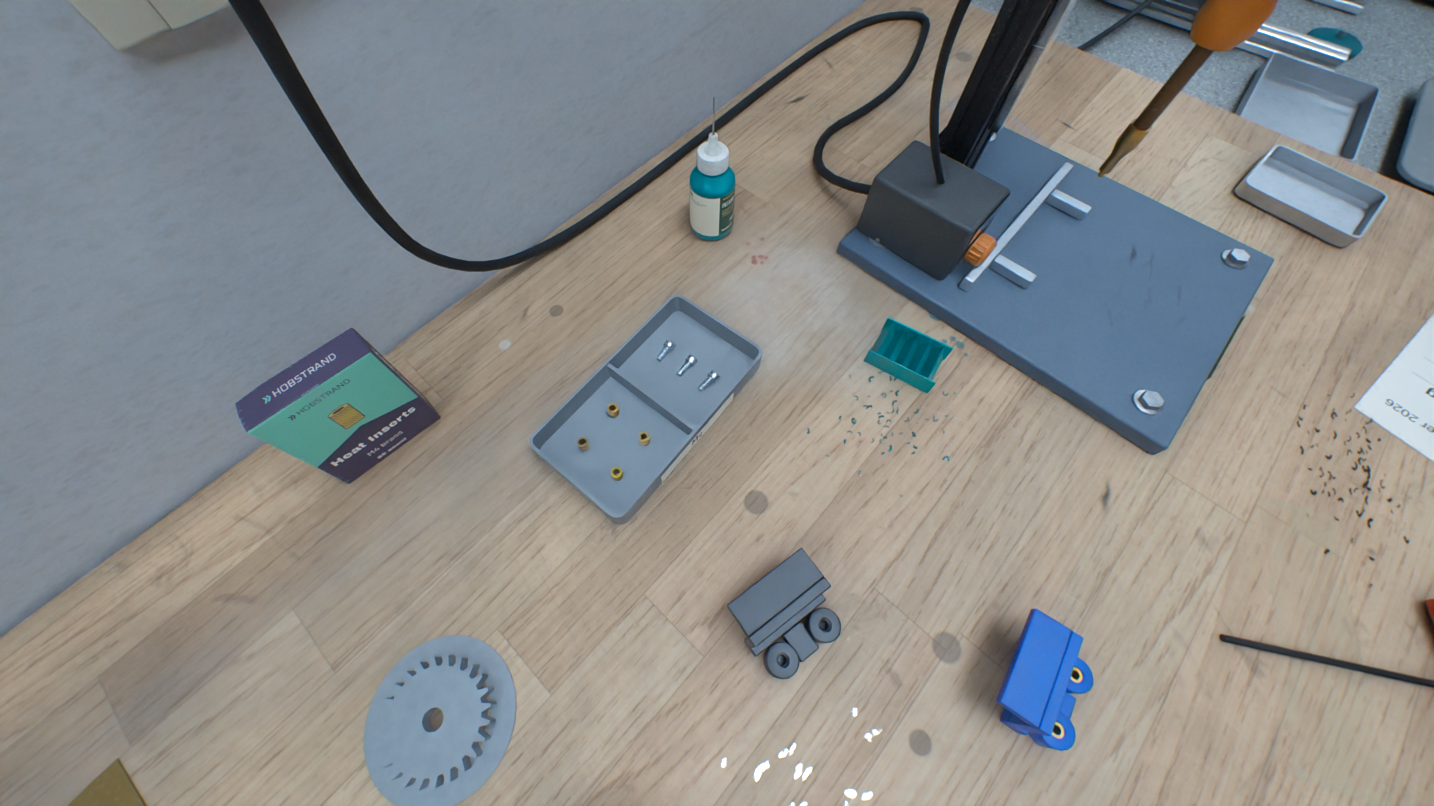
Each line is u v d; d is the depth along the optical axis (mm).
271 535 298
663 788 243
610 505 301
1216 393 328
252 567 291
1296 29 577
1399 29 574
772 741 251
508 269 382
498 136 320
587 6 311
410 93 268
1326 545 286
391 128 271
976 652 266
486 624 276
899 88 466
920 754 247
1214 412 322
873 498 302
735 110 447
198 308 256
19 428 232
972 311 344
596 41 331
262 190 246
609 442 318
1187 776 242
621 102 377
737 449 317
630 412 327
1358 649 264
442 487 309
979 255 338
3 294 203
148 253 229
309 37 224
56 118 186
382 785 245
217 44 205
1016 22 281
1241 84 537
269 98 227
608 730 254
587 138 373
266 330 287
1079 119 444
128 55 190
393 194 294
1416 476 303
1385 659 262
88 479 266
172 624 278
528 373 343
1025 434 318
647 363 343
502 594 282
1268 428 317
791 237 391
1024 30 278
